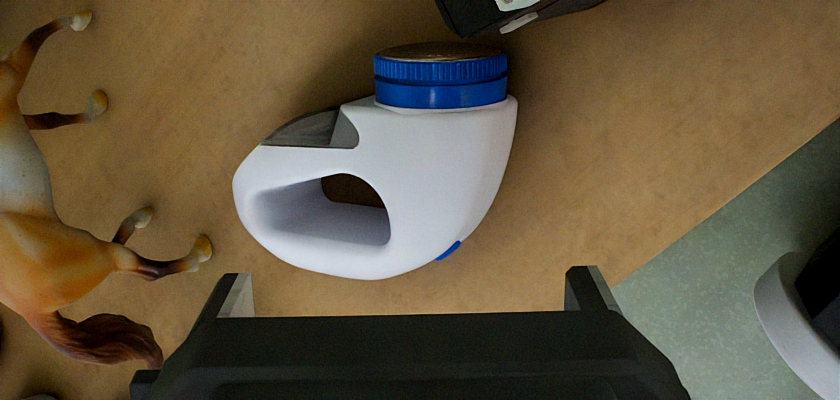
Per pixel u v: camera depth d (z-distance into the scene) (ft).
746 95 1.318
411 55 1.365
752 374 4.186
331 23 1.623
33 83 2.034
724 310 4.183
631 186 1.435
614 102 1.416
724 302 4.175
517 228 1.546
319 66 1.656
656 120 1.391
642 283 4.345
